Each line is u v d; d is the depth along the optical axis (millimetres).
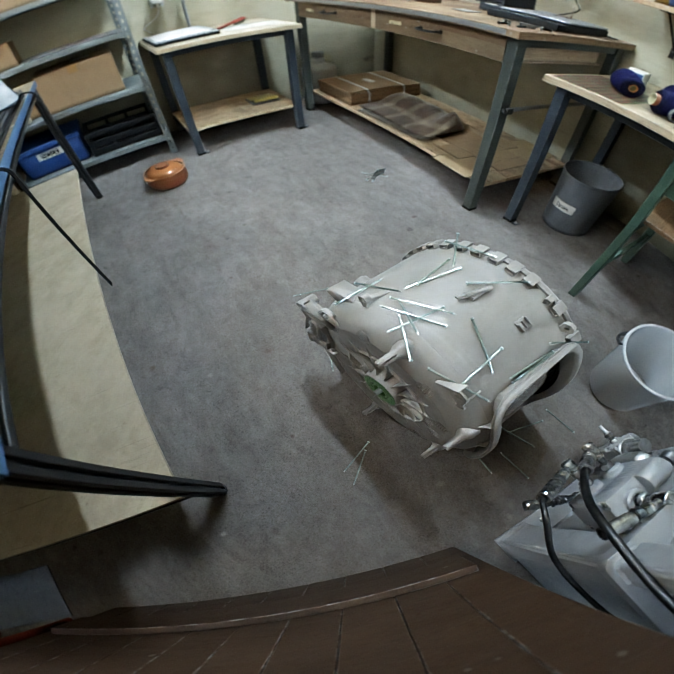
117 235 1549
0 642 440
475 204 1528
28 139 1620
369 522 895
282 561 839
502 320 644
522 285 674
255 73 2006
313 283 1341
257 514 913
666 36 770
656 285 1308
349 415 1068
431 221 1515
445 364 612
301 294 1311
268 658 353
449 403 633
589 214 1319
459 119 1632
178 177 1681
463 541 853
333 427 1049
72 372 914
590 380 1079
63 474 365
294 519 904
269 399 1101
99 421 836
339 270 1372
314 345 1200
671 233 868
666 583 315
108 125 1845
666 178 726
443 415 667
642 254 1407
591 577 477
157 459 784
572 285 1311
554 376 856
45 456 354
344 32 1933
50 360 936
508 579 469
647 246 1436
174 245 1486
